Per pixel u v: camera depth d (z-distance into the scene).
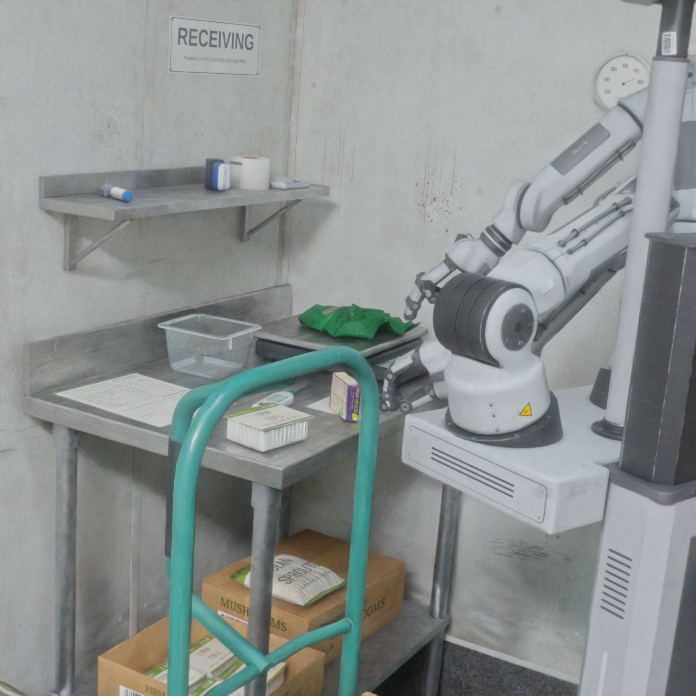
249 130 2.717
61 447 2.199
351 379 2.190
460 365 1.641
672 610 1.590
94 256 2.332
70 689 2.340
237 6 2.586
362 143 2.770
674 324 1.495
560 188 2.046
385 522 2.930
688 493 1.539
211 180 2.460
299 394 2.323
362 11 2.707
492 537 2.781
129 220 2.161
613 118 2.038
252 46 2.662
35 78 2.102
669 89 1.597
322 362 1.369
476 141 2.620
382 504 2.925
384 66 2.704
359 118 2.762
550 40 2.491
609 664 1.618
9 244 2.124
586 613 2.691
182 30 2.435
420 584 2.910
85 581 2.500
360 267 2.834
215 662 2.416
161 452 2.030
